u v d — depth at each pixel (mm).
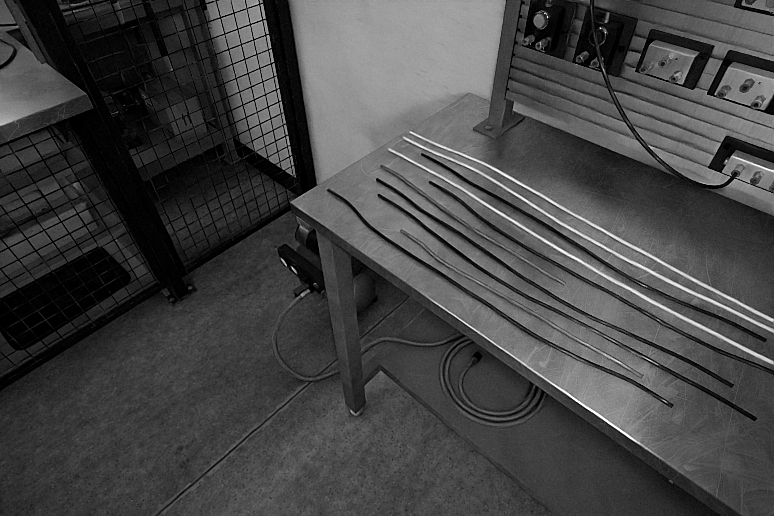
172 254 1853
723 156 820
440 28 1295
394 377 1517
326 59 1701
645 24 800
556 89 973
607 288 808
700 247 870
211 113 2645
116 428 1612
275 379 1728
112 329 1888
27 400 1687
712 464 610
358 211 951
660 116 863
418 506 1434
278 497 1457
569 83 948
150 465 1528
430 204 962
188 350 1817
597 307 781
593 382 690
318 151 2079
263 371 1751
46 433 1604
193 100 2336
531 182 1005
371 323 1889
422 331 1626
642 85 857
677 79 762
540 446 1356
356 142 1849
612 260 851
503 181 1008
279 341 1838
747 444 627
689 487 607
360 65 1595
